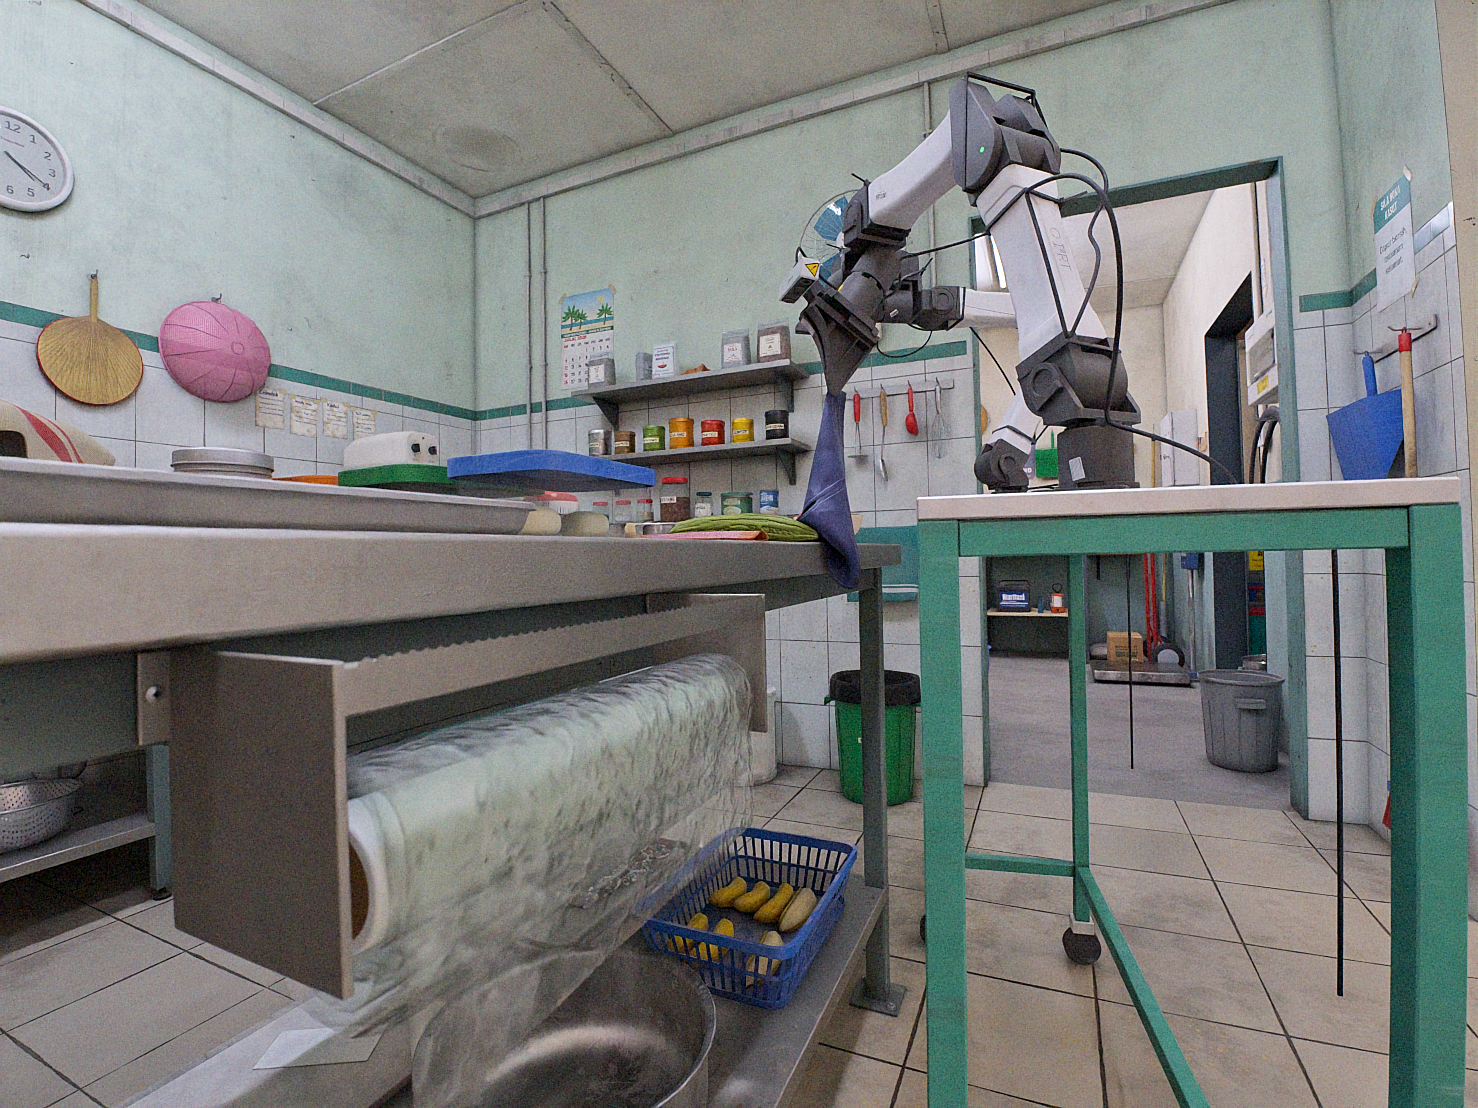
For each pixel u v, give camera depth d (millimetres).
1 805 1586
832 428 885
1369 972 1260
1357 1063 1035
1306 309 2002
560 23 2273
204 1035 1162
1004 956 1374
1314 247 1994
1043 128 695
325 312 2682
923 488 2479
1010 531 444
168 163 2179
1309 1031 1114
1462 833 376
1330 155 1975
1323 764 1978
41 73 1875
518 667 277
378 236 2907
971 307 1192
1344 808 1954
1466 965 374
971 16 2285
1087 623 4824
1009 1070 1064
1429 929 379
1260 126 2050
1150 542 422
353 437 2785
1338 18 1915
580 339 3129
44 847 1491
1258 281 2769
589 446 2896
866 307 895
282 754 216
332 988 205
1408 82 1571
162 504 245
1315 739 1987
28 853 1458
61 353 1908
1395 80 1629
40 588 187
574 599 408
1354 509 395
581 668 817
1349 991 1209
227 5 2133
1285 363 2057
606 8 2224
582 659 315
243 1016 1215
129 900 1643
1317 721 1985
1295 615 2041
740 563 626
